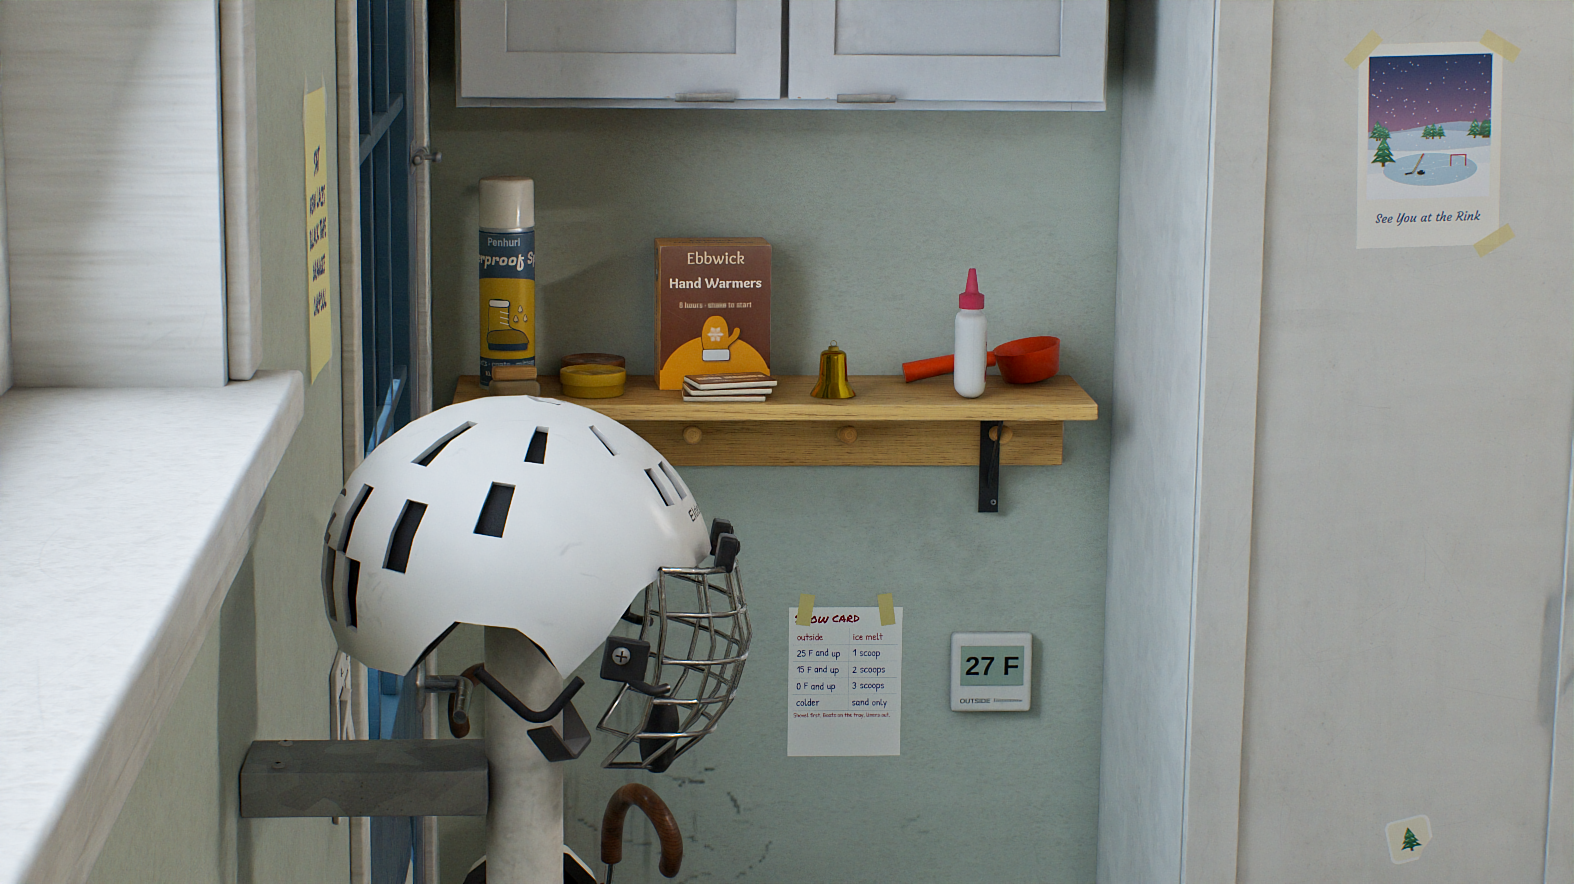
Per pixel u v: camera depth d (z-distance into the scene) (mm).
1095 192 3558
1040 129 3539
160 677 1039
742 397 3389
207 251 1493
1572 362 3109
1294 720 3165
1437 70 3037
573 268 3532
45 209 1484
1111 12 3517
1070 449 3618
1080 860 3722
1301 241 3064
